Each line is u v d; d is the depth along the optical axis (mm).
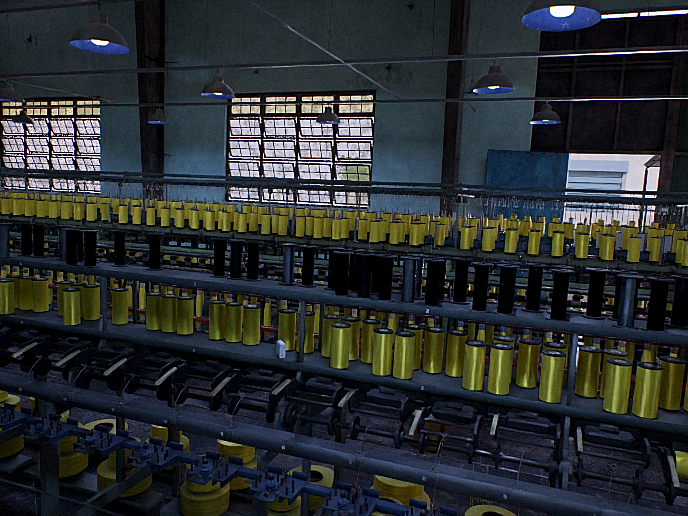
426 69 10104
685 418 1906
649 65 9160
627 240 4254
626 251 4273
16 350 6085
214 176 5521
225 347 2506
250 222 5205
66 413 4009
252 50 11280
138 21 11397
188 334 2683
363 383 2720
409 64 10203
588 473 1796
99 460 3704
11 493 3294
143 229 5418
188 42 11782
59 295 2930
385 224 4773
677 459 1691
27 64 13395
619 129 9405
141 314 5627
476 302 2050
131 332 2687
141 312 5589
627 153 9355
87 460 3497
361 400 2153
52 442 2183
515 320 1981
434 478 1823
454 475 1811
